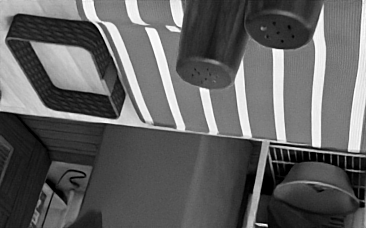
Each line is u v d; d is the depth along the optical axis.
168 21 0.445
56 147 2.713
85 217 0.123
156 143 1.992
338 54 0.449
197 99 0.560
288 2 0.280
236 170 2.122
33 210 2.753
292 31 0.289
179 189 1.880
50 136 2.623
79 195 3.151
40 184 2.788
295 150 2.117
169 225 1.835
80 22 0.501
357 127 0.539
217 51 0.328
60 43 0.494
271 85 0.513
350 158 2.202
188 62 0.331
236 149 2.122
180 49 0.338
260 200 2.470
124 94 0.586
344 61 0.456
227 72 0.331
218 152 1.995
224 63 0.328
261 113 0.556
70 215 3.110
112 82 0.548
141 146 2.009
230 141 2.078
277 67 0.489
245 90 0.529
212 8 0.336
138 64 0.528
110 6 0.444
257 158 2.367
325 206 2.284
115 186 1.972
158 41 0.494
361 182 2.347
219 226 2.003
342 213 2.247
